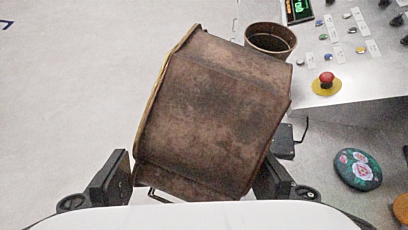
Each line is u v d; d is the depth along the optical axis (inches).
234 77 4.31
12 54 83.23
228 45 5.29
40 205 53.70
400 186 23.18
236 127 4.31
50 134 64.83
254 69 4.88
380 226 20.82
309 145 25.46
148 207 2.69
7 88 73.82
